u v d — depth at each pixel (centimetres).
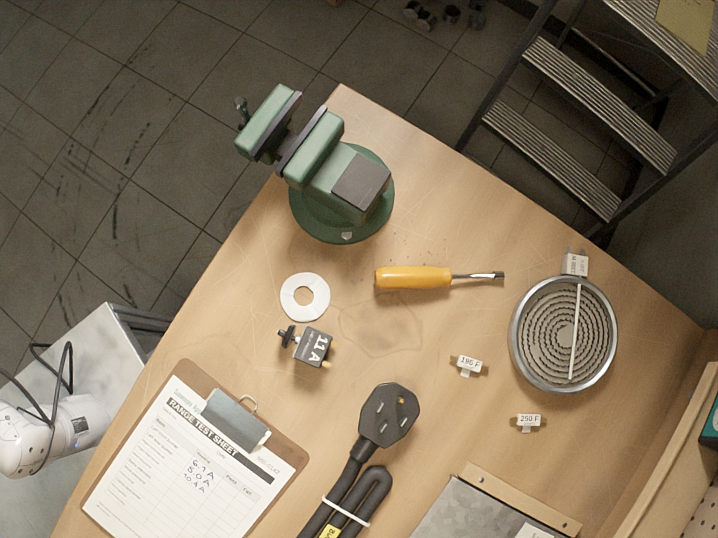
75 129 173.8
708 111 124.8
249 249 76.0
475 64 178.7
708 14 83.9
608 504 70.3
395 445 71.9
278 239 76.3
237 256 75.8
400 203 77.3
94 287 164.8
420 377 73.4
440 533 67.8
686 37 82.4
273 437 71.6
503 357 73.9
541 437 72.1
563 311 73.4
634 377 73.5
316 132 64.4
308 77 177.0
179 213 169.0
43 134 173.5
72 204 169.2
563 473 71.2
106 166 171.5
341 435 72.0
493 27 181.5
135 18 181.4
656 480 52.5
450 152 78.6
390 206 75.8
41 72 177.9
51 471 86.7
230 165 171.7
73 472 86.9
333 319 74.6
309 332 69.7
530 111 176.1
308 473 71.1
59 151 172.4
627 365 73.8
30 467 60.4
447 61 178.7
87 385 89.7
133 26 180.8
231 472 70.5
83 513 69.1
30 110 175.2
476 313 74.9
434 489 70.9
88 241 167.2
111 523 68.6
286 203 77.1
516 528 67.9
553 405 72.8
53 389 89.4
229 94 175.8
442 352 74.0
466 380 73.4
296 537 68.3
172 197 169.8
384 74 177.4
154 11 181.8
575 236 76.8
